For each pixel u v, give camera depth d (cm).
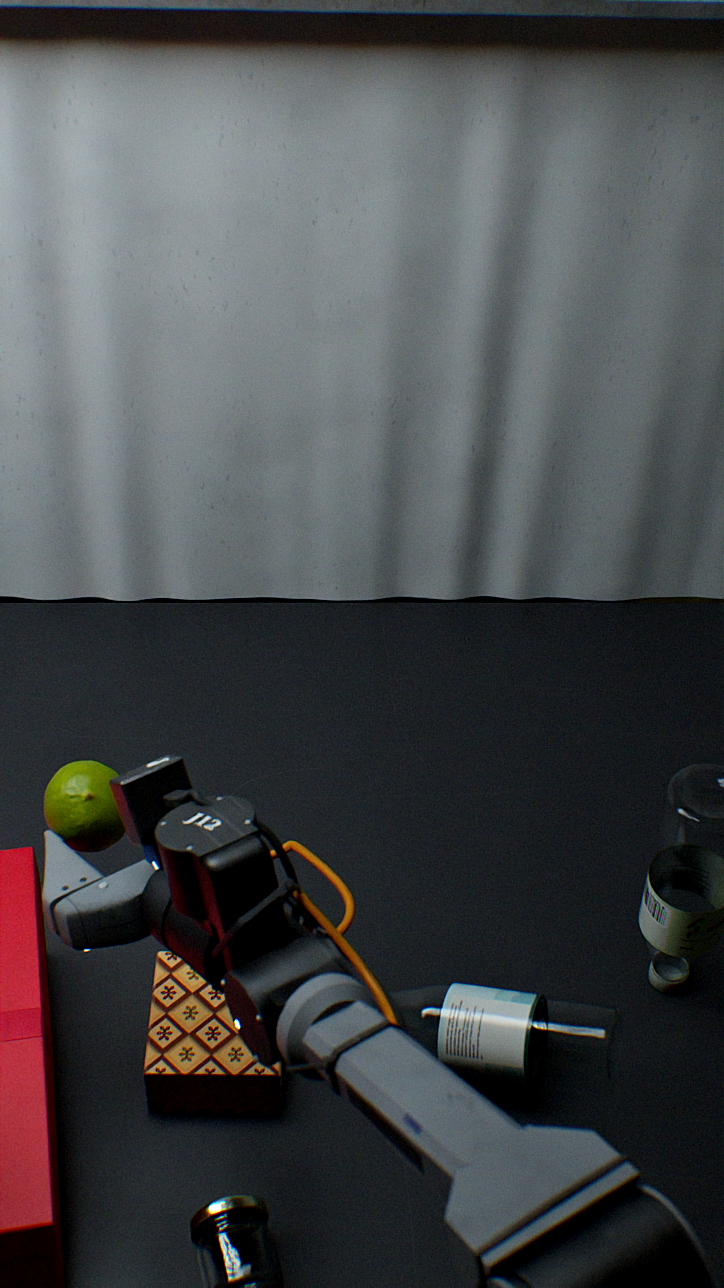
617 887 143.5
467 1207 72.5
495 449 157.8
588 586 169.3
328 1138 125.2
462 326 148.2
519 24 129.8
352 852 145.3
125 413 152.7
